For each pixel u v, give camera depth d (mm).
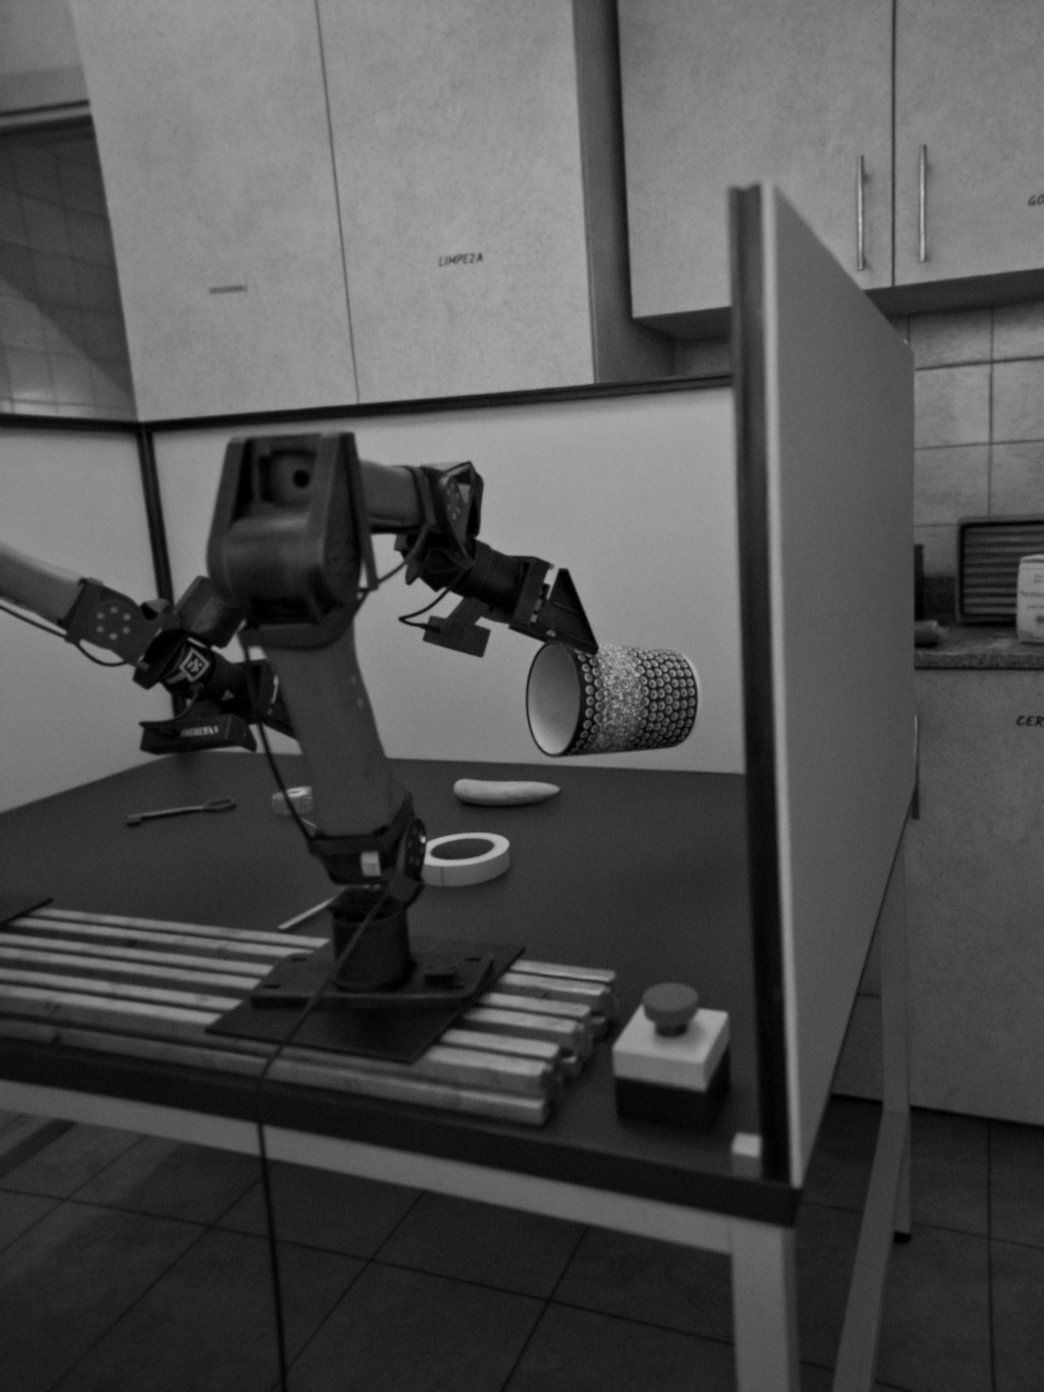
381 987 833
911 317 1983
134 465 1843
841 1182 1727
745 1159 674
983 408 1970
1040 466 1956
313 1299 1544
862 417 918
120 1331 1526
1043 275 1655
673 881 1171
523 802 1480
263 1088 808
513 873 1223
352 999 829
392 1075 784
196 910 1172
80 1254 1680
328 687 756
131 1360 1478
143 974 928
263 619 727
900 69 1621
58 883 1285
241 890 1224
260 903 1180
